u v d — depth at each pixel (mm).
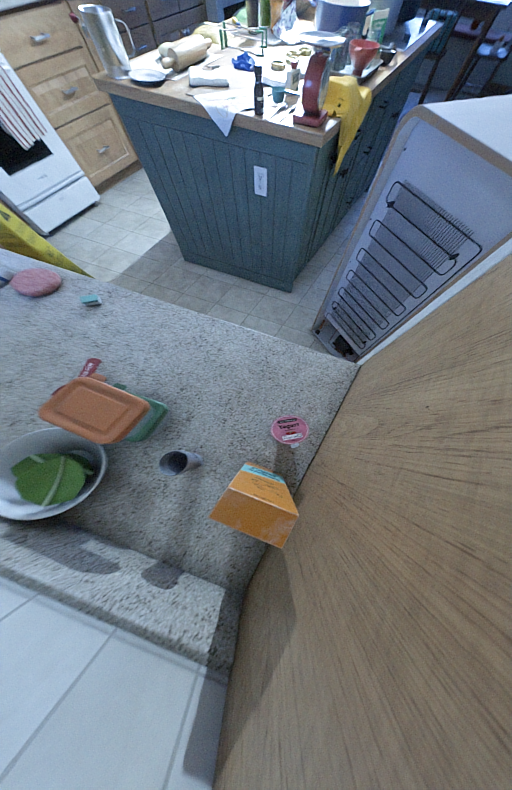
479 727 61
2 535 271
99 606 229
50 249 1136
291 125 787
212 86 851
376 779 75
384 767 75
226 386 426
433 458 133
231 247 1444
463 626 77
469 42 2748
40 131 1358
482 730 61
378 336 1040
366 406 293
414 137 545
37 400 397
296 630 160
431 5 2241
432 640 82
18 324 449
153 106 880
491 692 63
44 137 1421
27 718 149
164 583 286
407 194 624
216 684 206
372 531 146
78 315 464
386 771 74
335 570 158
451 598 84
